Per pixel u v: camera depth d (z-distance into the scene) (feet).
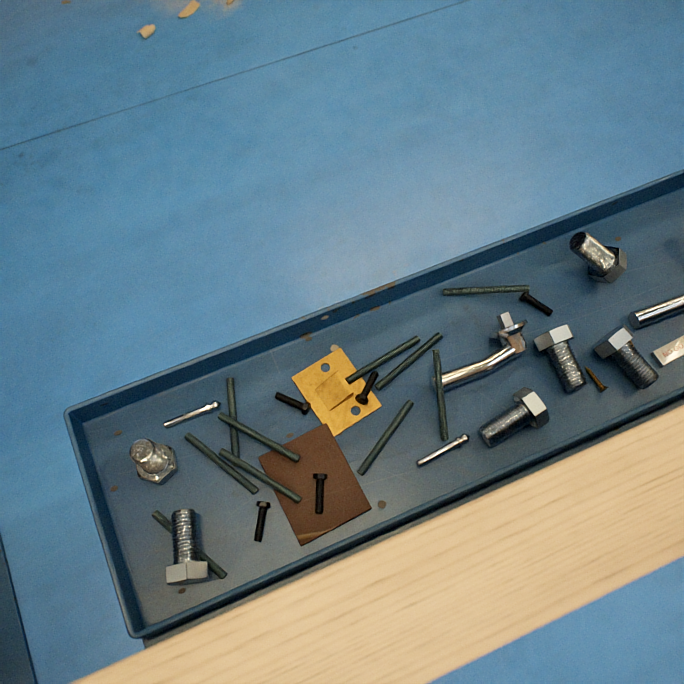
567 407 1.765
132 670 1.071
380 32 3.991
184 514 1.573
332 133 3.715
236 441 1.701
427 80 3.862
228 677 1.070
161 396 1.760
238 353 1.750
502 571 1.135
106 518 1.605
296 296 3.345
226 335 3.262
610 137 3.733
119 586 1.493
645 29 4.031
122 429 1.726
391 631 1.098
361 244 3.459
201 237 3.461
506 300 1.877
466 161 3.659
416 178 3.614
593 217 1.939
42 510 2.945
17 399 3.129
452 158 3.665
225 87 3.822
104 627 2.776
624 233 1.963
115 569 1.509
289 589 1.120
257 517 1.634
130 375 3.180
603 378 1.796
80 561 2.870
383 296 1.814
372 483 1.685
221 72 3.862
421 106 3.793
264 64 3.888
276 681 1.068
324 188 3.582
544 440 1.732
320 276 3.388
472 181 3.612
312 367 1.789
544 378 1.794
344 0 4.081
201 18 4.011
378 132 3.722
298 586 1.121
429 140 3.707
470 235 3.488
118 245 3.436
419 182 3.604
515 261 1.923
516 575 1.133
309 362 1.801
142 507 1.655
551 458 1.715
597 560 1.144
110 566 1.506
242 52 3.919
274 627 1.098
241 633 1.094
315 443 1.701
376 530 1.545
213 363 1.740
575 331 1.846
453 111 3.783
